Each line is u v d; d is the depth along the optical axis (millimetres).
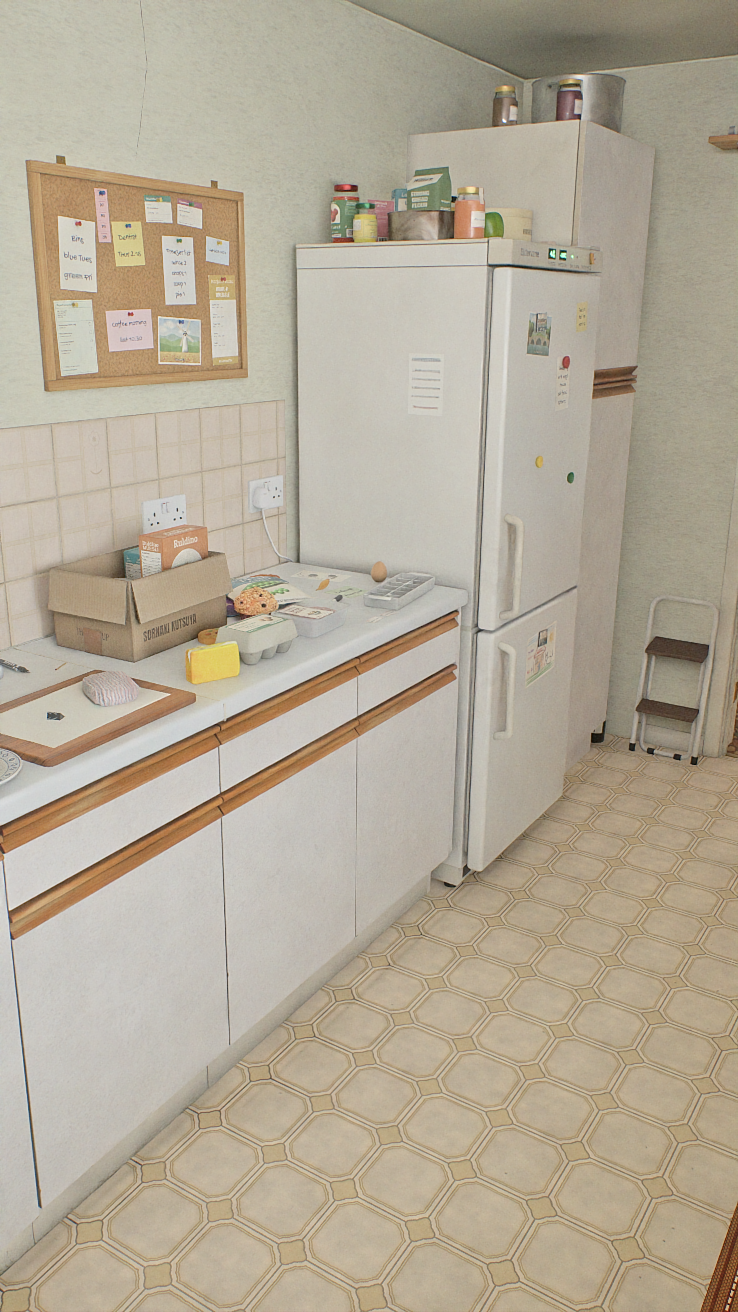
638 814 3512
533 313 2593
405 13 2899
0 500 2131
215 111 2462
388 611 2513
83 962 1758
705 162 3468
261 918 2193
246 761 2050
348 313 2714
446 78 3285
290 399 2897
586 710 3739
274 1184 2010
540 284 2598
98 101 2173
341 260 2685
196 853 1967
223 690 1981
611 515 3602
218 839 2018
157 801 1846
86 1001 1781
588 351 2939
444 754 2807
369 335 2697
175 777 1876
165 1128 2145
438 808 2834
